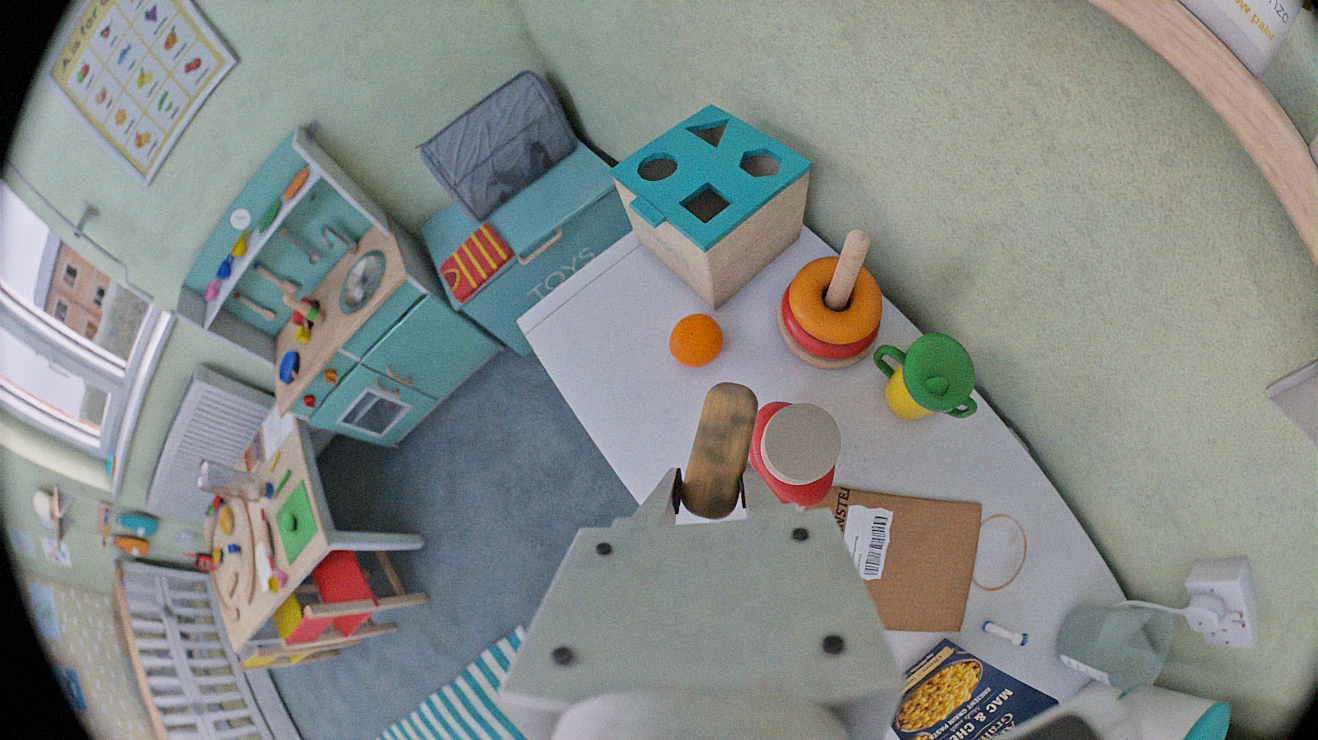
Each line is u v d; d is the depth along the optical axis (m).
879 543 0.379
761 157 0.446
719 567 0.118
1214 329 0.124
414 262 0.993
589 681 0.077
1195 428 0.162
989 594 0.336
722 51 0.426
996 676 0.211
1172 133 0.101
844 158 0.405
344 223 0.881
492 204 1.020
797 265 0.508
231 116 0.436
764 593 0.103
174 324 0.551
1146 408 0.214
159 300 0.474
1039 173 0.219
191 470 0.713
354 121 0.727
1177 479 0.191
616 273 0.538
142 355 0.521
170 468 0.619
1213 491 0.146
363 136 0.776
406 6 0.600
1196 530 0.169
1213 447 0.143
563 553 1.117
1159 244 0.150
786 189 0.402
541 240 1.000
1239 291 0.094
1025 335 0.329
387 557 1.157
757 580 0.109
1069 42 0.130
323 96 0.613
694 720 0.055
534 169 1.003
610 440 0.461
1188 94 0.075
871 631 0.081
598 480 1.185
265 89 0.473
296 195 0.644
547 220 1.006
